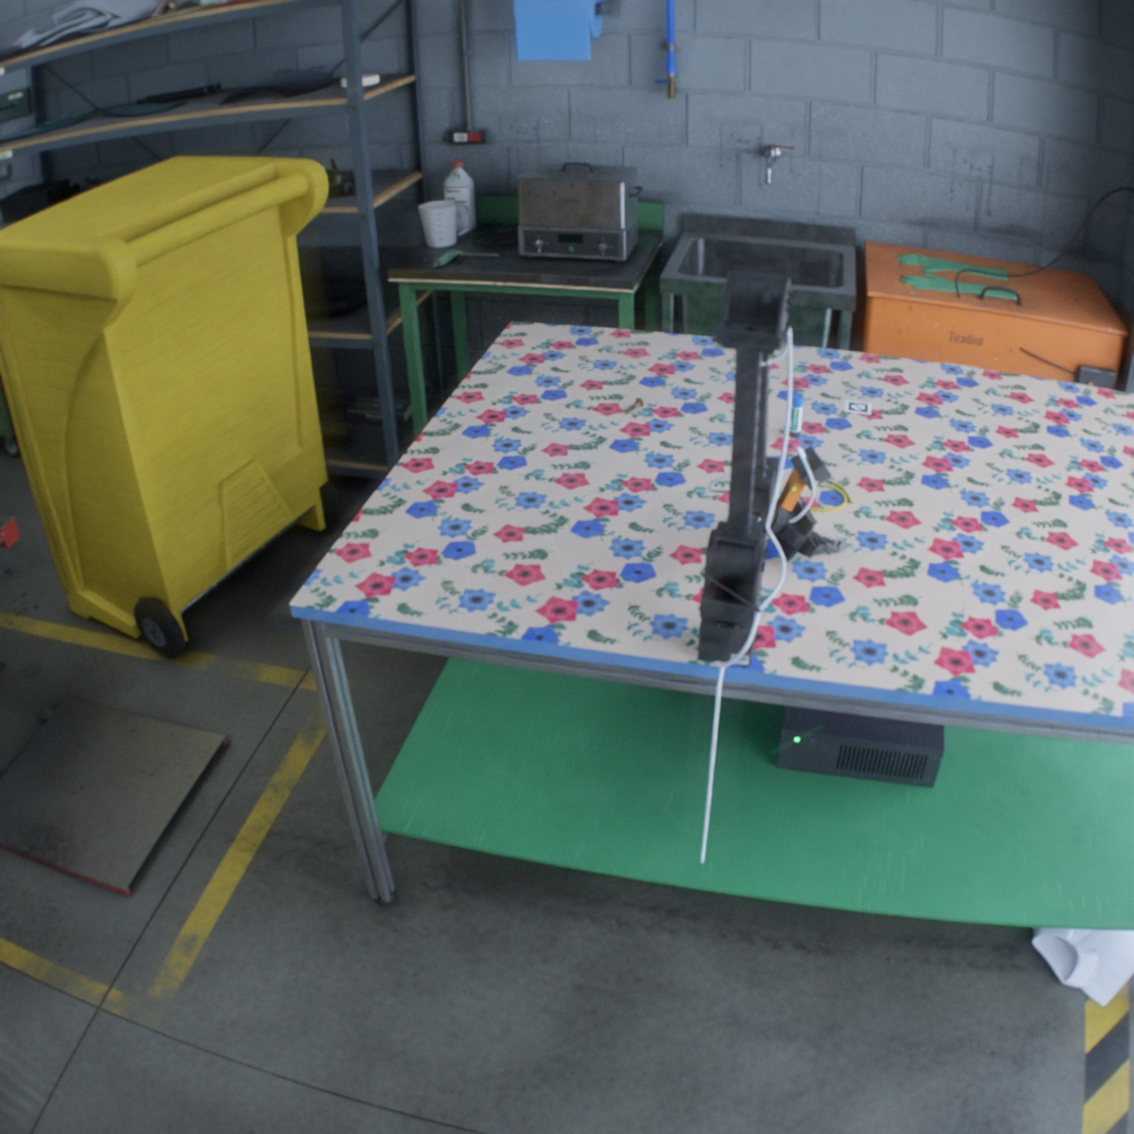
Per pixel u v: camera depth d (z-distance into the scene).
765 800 2.154
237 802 2.486
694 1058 1.887
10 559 3.433
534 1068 1.882
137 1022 1.930
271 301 2.904
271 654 2.968
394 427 3.498
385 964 2.095
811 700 1.583
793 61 2.926
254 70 3.340
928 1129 1.688
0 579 3.328
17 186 3.829
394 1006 2.005
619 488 2.017
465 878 2.292
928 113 2.906
